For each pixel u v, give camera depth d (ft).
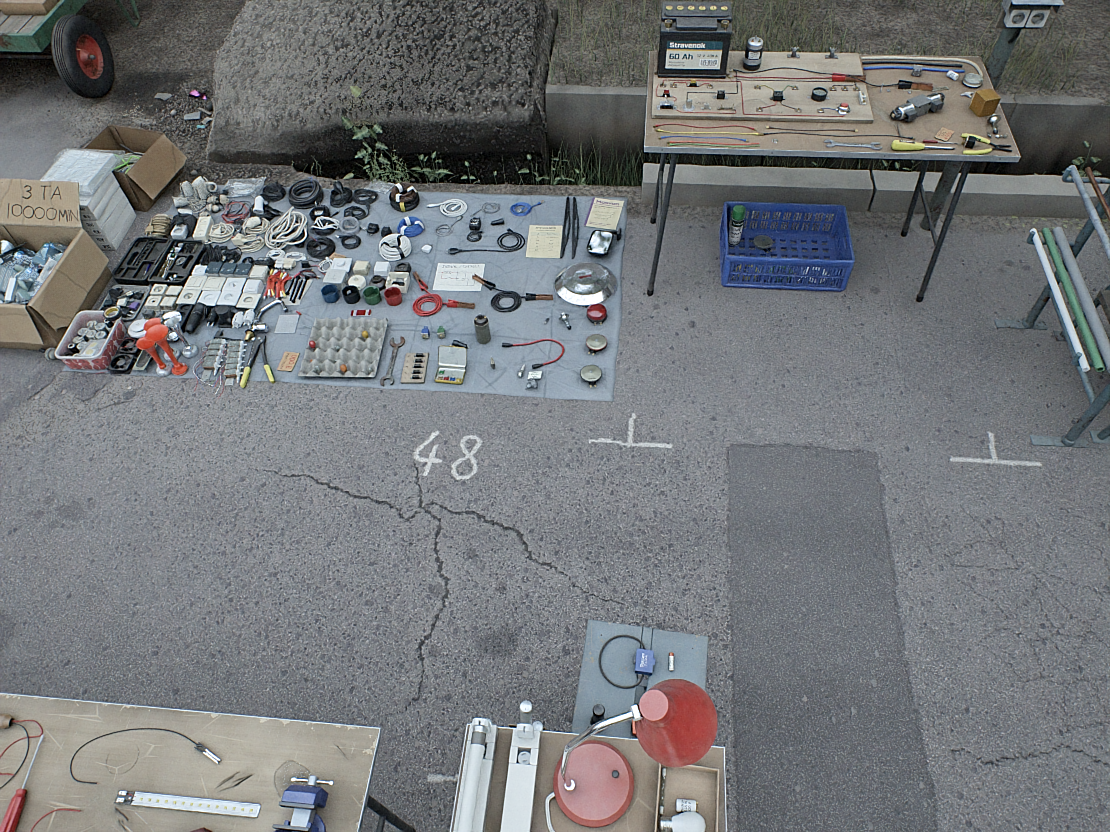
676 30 8.946
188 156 13.073
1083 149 12.714
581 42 13.691
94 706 5.321
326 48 13.038
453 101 12.323
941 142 8.533
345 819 4.856
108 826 4.881
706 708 4.127
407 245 11.386
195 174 12.767
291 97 12.503
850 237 10.514
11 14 13.596
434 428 9.603
